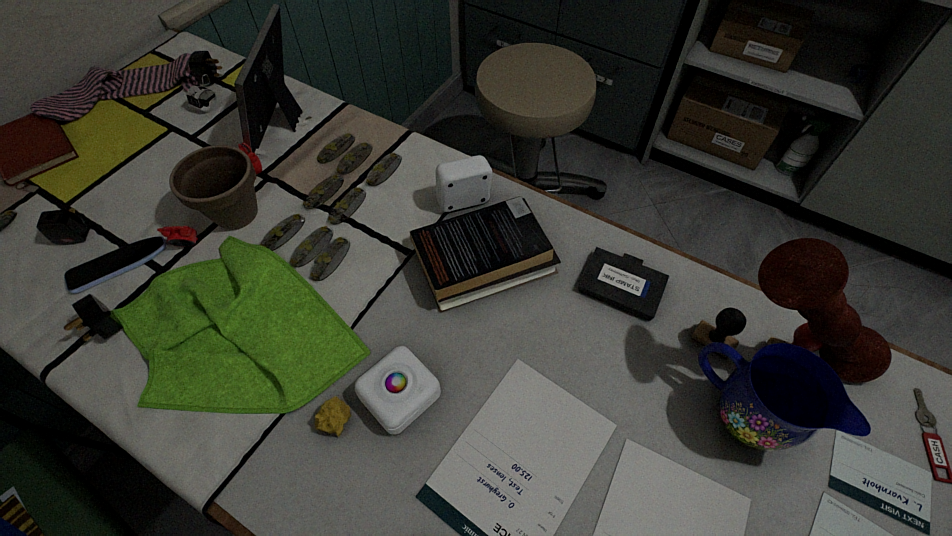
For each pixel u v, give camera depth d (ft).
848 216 6.017
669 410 2.108
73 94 3.211
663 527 1.860
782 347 1.864
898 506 1.901
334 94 5.533
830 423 1.754
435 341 2.283
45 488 3.254
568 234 2.624
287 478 1.957
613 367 2.214
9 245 2.577
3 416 3.419
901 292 5.929
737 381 1.881
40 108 3.026
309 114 3.142
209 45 3.544
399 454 2.008
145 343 2.260
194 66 3.156
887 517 1.883
